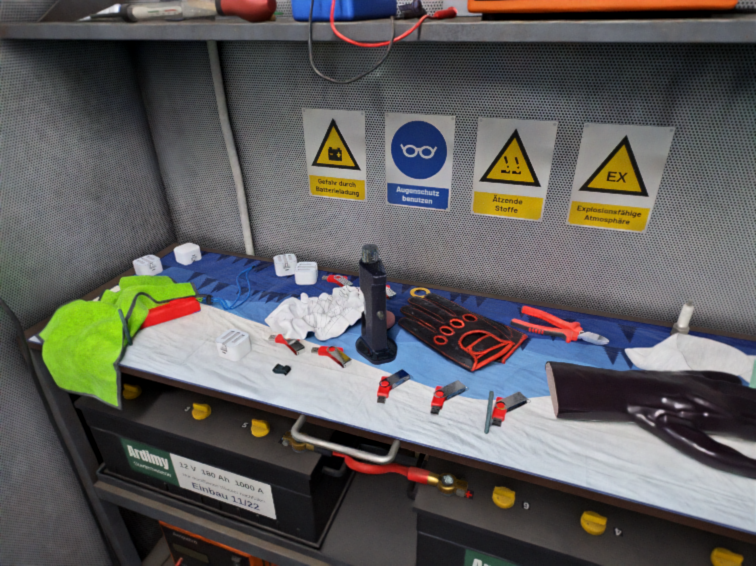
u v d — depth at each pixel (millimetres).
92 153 959
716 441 592
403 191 946
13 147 818
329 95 907
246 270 1055
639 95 741
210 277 1034
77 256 963
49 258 908
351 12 608
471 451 621
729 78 695
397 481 1030
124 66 997
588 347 805
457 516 726
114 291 988
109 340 824
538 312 879
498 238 926
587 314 890
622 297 898
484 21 544
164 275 1045
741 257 798
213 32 641
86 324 850
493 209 902
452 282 1005
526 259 926
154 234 1144
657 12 687
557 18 602
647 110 746
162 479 980
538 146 824
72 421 965
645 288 875
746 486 571
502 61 782
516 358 782
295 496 845
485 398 704
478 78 806
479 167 874
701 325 872
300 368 768
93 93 941
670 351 738
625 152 783
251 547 926
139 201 1087
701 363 750
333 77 889
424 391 718
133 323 837
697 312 864
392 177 940
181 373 762
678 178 775
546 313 875
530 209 878
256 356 797
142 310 857
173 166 1112
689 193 780
